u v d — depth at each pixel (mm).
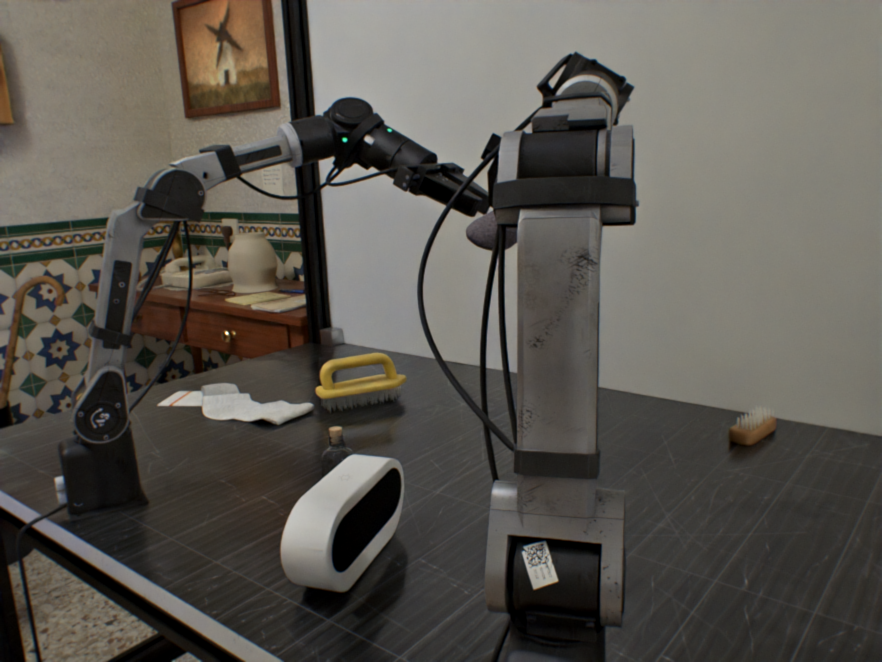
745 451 1008
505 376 543
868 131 977
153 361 2741
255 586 731
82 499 894
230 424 1200
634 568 735
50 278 2259
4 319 2326
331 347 1682
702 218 1138
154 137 2647
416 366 1496
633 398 1245
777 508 845
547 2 1228
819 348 1069
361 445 1087
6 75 2254
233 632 662
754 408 1146
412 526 838
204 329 2089
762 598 677
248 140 2404
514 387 1332
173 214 872
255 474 999
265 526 853
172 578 751
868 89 968
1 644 1206
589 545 492
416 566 755
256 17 2249
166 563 781
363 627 659
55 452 1109
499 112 1329
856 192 1000
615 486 918
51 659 1765
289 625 666
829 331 1056
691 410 1176
